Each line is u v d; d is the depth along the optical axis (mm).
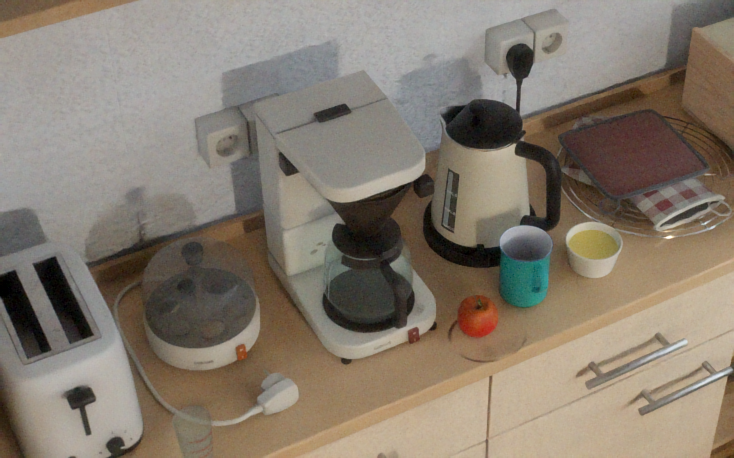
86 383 1713
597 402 2211
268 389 1879
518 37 2217
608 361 2157
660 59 2506
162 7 1883
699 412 2411
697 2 2470
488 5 2205
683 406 2368
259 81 2047
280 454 1849
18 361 1696
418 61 2194
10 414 1755
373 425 1931
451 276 2118
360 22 2085
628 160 2276
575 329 2047
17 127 1867
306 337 2008
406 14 2125
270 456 1840
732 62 2289
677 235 2184
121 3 1623
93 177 1985
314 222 2014
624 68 2468
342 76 1984
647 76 2514
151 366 1951
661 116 2375
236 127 2014
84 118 1918
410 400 1933
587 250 2124
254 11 1969
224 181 2123
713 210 2209
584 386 2162
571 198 2271
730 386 2627
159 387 1921
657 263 2158
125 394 1766
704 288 2184
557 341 2040
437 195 2122
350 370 1961
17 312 1857
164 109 1984
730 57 2297
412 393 1933
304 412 1898
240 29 1975
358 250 1912
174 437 1853
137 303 2046
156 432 1859
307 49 2061
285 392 1878
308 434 1868
